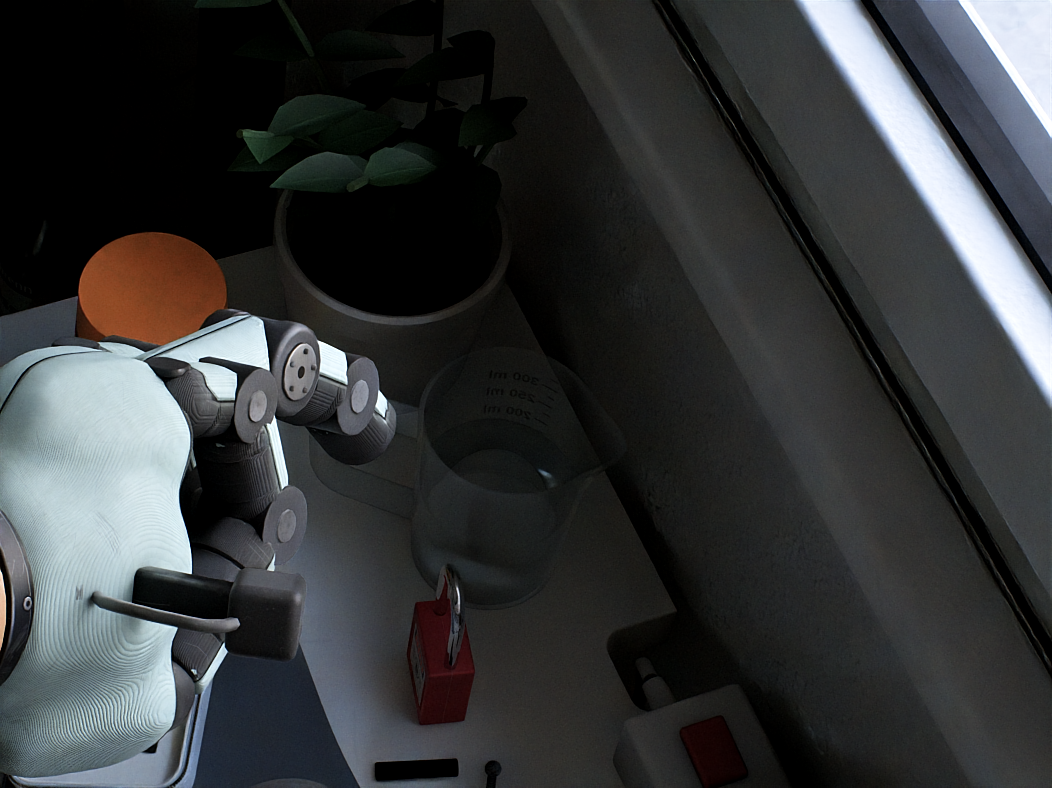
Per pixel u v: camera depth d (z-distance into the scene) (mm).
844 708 1118
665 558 1267
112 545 669
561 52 1113
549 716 1195
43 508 659
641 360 1230
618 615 1230
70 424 669
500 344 1312
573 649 1217
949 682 932
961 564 960
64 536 659
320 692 1188
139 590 674
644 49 1089
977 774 927
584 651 1217
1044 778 912
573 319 1298
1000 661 938
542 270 1320
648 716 1155
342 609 1214
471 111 1129
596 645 1219
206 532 740
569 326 1306
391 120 1145
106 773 1090
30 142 2003
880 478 978
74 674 672
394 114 1473
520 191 1320
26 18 2076
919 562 959
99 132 2226
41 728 679
